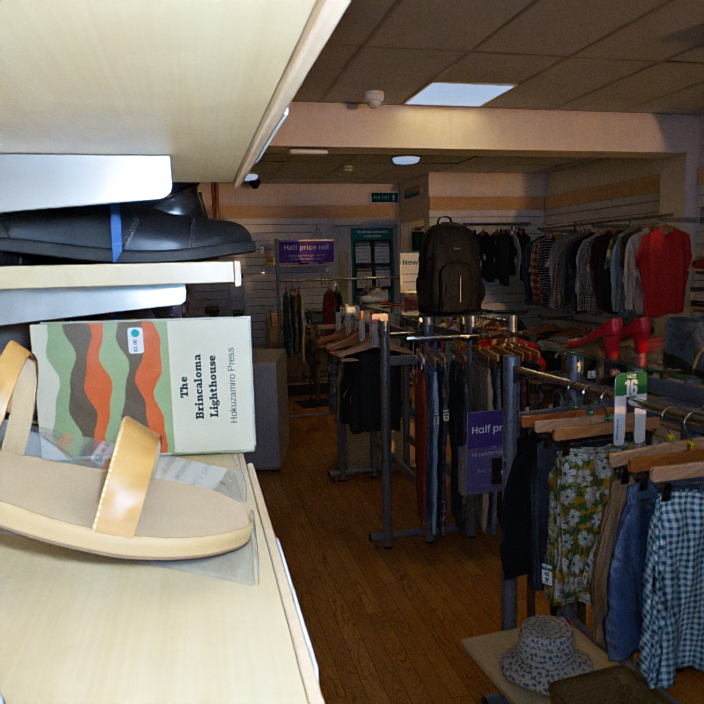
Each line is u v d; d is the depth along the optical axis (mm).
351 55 3583
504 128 4938
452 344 4096
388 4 2870
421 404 3208
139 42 189
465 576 3371
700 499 1387
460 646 2764
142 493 321
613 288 5512
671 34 3353
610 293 5715
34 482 344
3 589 345
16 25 174
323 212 8216
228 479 513
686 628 1428
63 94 244
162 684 264
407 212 8160
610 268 5508
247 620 310
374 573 3426
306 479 4933
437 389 3198
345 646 2783
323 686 2525
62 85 232
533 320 7887
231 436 682
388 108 4714
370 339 3728
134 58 204
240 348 670
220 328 666
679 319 1739
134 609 322
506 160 6605
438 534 3892
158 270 556
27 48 192
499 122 4923
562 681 1798
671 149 5292
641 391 1659
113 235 575
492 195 7579
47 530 309
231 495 477
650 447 1517
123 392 667
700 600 1426
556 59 3729
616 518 1504
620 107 4984
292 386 8011
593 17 3084
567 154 5269
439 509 3434
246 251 632
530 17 3068
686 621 1421
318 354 7438
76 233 575
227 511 380
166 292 683
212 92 246
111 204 579
